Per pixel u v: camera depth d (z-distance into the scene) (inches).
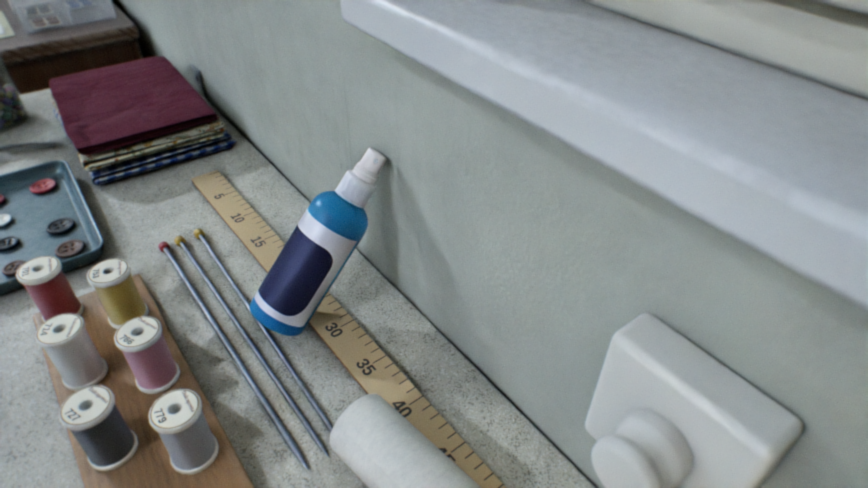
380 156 17.90
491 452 16.33
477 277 16.66
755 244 8.47
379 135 18.19
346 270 22.09
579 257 12.82
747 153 8.50
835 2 9.01
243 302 20.48
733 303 10.06
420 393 17.58
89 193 25.73
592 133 10.14
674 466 10.39
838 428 9.36
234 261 22.39
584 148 10.43
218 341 19.30
